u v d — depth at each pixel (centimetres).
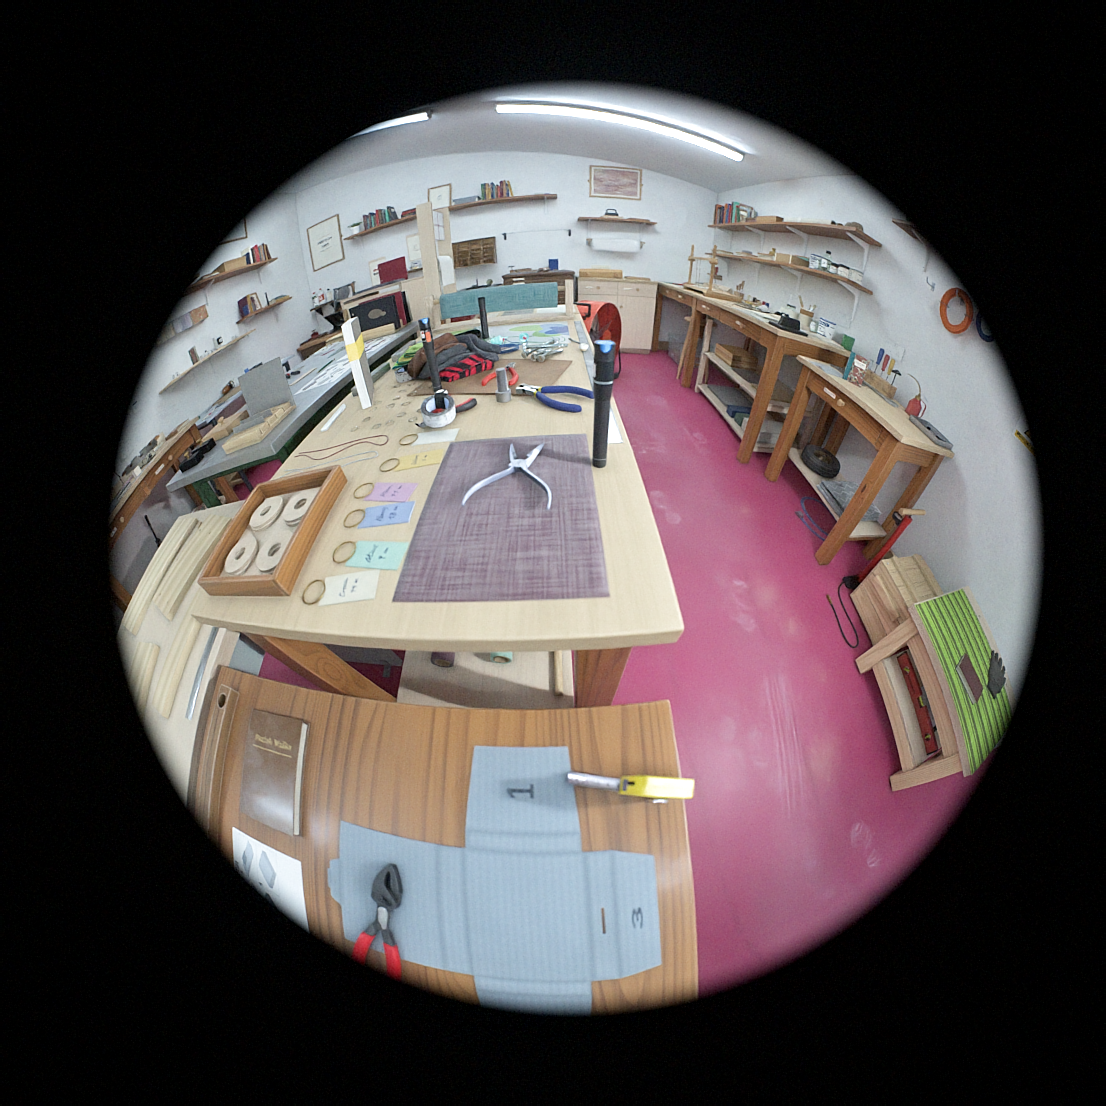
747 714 97.3
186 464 51.4
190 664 29.0
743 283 221.9
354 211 182.7
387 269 148.9
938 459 86.1
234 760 22.0
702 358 245.2
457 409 56.1
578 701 55.6
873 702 91.5
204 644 32.2
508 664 88.0
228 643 34.9
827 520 161.8
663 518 160.3
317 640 29.1
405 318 120.3
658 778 23.0
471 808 24.9
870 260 88.4
